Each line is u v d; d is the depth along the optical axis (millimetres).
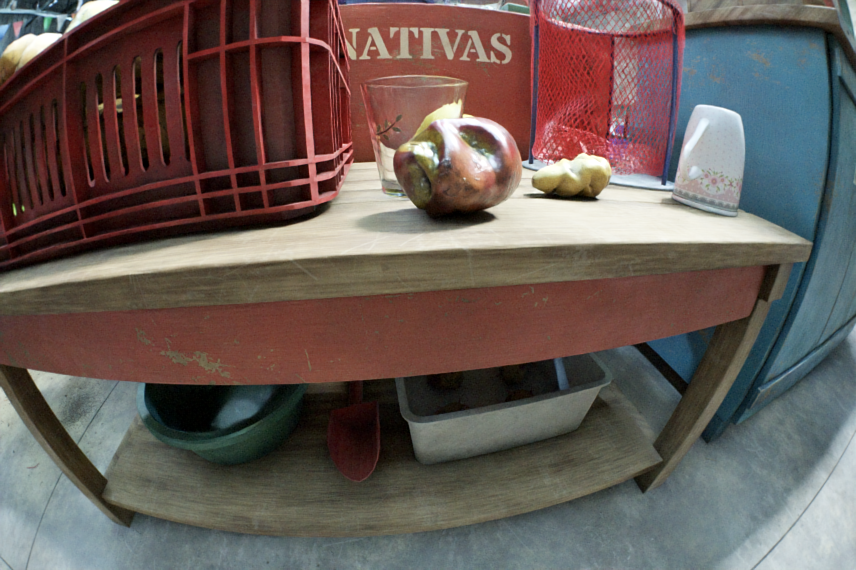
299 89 163
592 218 205
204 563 307
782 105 269
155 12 108
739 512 322
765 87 290
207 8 126
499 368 604
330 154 201
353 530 331
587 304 209
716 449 460
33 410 197
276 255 144
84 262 148
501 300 197
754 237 194
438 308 193
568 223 192
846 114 165
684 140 280
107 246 175
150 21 113
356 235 168
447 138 165
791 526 236
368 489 386
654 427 546
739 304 247
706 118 241
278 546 364
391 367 208
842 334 472
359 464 395
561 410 416
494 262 159
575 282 200
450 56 478
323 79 184
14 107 92
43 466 316
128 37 116
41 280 123
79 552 212
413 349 204
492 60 488
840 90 148
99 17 93
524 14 453
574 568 332
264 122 166
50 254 162
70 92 112
